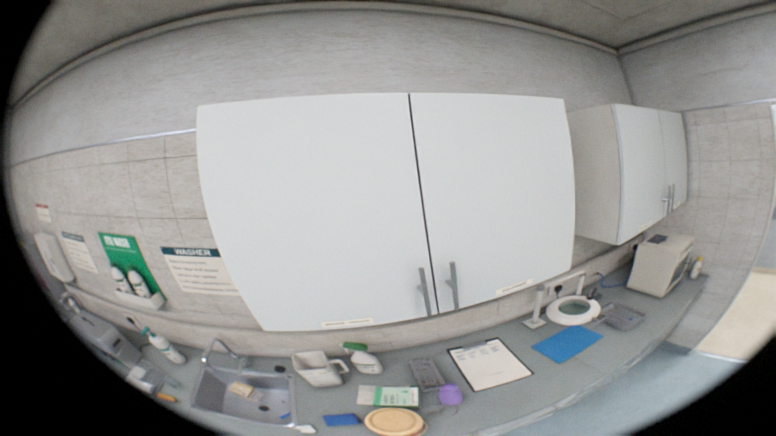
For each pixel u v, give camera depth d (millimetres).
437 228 477
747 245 471
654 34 932
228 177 366
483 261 504
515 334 771
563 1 779
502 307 837
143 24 441
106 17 242
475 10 913
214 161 359
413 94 476
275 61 685
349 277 418
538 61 1004
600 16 863
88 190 385
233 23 629
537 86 987
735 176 641
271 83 682
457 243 488
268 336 550
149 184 523
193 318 486
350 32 763
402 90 809
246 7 639
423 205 476
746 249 468
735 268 487
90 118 401
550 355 558
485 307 812
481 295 501
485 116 521
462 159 499
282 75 693
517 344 690
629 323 596
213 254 580
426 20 852
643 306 687
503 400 333
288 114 406
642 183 723
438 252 474
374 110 453
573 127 870
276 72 687
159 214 527
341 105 435
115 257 393
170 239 530
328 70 739
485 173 514
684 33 738
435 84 845
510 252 526
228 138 369
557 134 583
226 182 364
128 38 434
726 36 500
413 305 451
